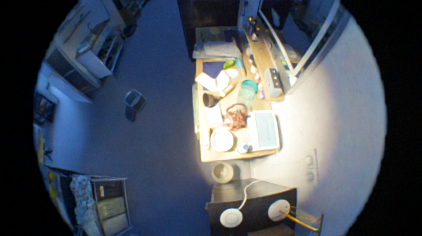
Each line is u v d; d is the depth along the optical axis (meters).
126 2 1.970
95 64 1.408
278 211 0.502
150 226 1.249
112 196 1.073
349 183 0.230
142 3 2.383
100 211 0.806
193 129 1.594
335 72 0.298
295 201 0.522
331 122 0.352
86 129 1.629
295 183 0.582
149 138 1.574
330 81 0.333
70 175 1.029
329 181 0.337
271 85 0.636
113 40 1.647
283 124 0.729
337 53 0.262
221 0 0.984
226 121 0.769
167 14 2.344
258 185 0.863
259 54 0.774
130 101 1.648
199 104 0.865
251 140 0.714
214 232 0.499
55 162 1.434
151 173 1.453
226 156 0.770
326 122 0.380
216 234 0.496
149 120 1.640
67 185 0.711
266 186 0.777
